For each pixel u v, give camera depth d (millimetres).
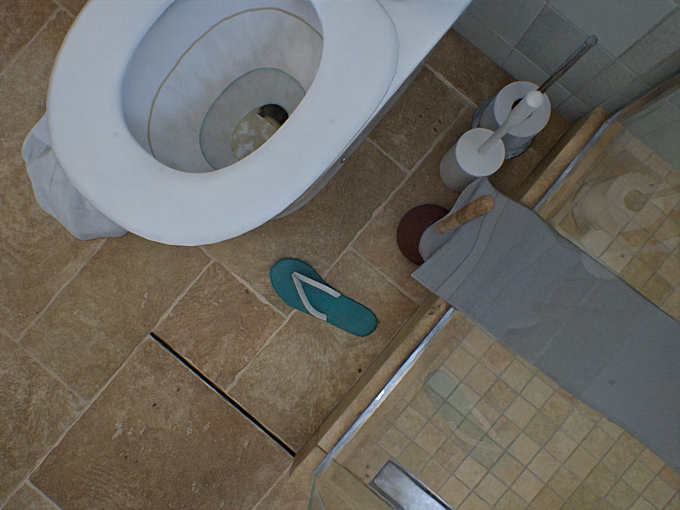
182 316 1003
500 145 873
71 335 1003
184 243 573
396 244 1007
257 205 569
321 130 572
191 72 734
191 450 993
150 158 576
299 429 994
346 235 1008
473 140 870
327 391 997
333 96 573
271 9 711
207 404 996
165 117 729
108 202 569
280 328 1003
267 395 997
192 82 744
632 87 806
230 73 781
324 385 997
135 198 570
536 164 1013
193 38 702
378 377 888
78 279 1007
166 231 568
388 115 1017
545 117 906
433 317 892
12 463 993
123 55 580
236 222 568
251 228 574
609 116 878
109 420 996
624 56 764
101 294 1005
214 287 1005
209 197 569
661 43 697
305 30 719
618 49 761
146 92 689
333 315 989
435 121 1017
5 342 1002
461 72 1020
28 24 1027
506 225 875
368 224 1010
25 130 1019
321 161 572
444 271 861
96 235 979
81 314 1004
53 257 1009
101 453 994
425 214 934
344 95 573
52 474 992
